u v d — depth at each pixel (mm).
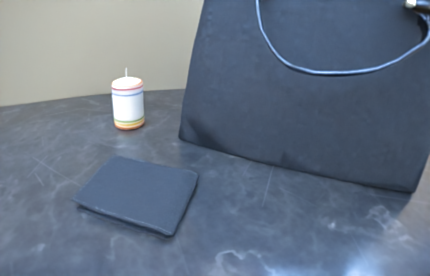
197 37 306
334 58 260
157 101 507
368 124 272
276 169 323
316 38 259
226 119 327
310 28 257
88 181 245
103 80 514
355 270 184
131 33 488
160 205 230
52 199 227
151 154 329
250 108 310
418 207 263
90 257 177
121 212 214
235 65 300
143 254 192
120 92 352
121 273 171
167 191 249
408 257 192
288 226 236
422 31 207
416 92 240
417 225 234
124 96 355
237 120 322
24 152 293
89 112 436
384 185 293
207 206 254
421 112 246
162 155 329
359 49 247
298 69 240
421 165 268
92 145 333
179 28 520
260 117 309
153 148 343
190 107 342
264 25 273
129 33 487
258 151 327
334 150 295
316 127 291
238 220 240
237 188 284
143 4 466
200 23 299
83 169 282
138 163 286
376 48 240
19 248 165
